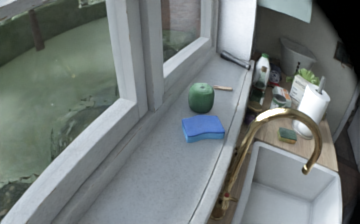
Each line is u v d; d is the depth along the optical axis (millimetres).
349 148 1667
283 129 728
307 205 716
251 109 729
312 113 629
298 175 690
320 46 1061
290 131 716
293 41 1226
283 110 321
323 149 659
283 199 774
